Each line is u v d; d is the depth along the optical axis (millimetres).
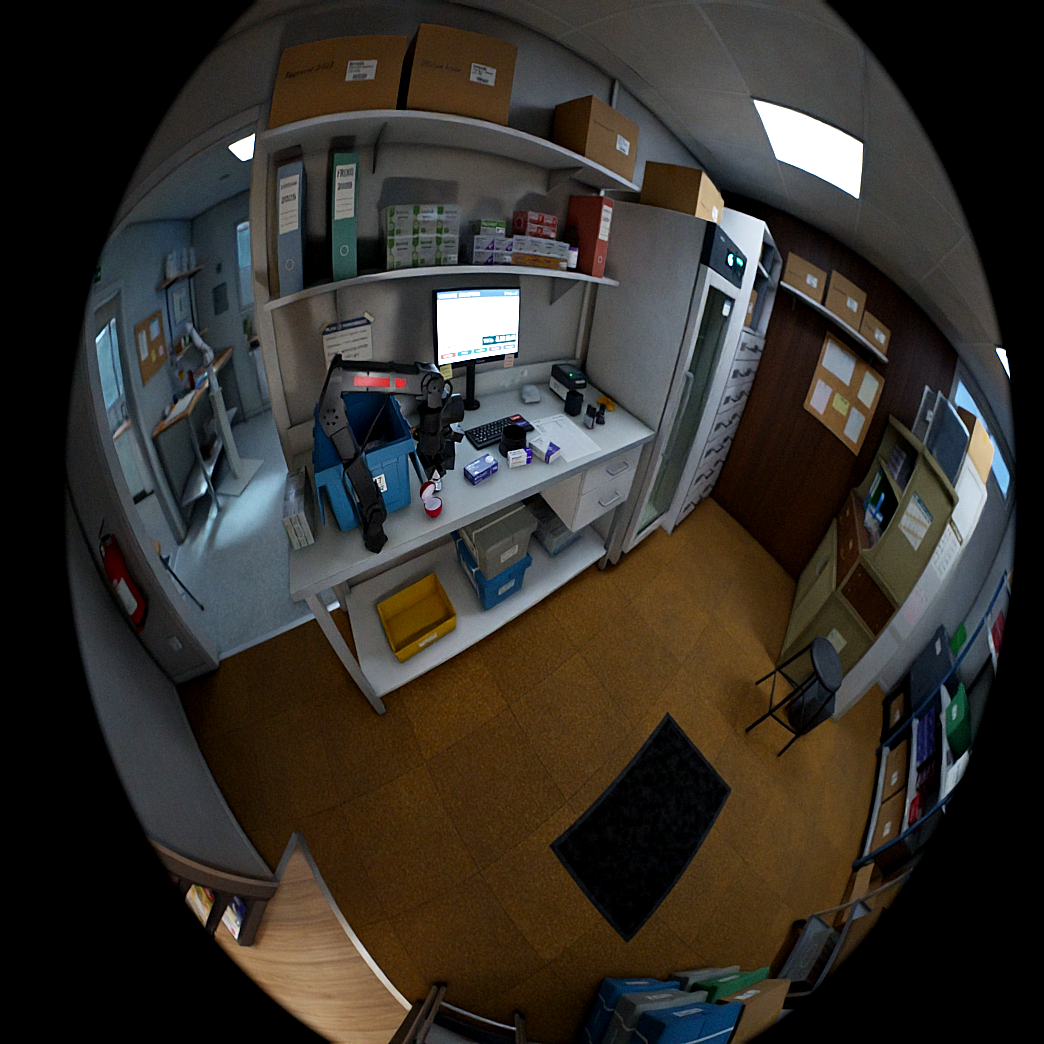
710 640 1746
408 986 310
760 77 403
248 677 1013
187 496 1383
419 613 1454
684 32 405
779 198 1321
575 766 1199
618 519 1818
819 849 587
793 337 1800
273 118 248
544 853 903
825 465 1788
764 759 1146
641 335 1468
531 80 787
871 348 1077
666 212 1121
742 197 1730
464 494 980
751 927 443
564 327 1653
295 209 468
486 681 1444
